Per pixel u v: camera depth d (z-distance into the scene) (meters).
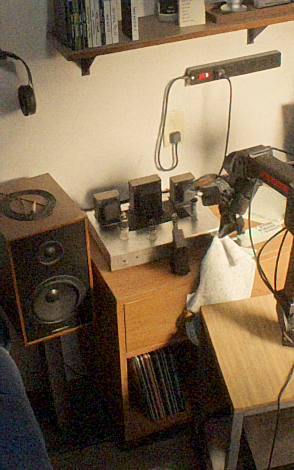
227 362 1.528
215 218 1.879
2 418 1.481
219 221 1.864
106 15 1.706
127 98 1.999
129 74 1.975
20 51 1.841
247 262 1.760
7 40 1.818
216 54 2.054
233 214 1.694
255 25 1.839
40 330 1.750
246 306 1.714
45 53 1.867
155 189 1.891
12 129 1.907
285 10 1.894
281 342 1.571
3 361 1.706
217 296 1.733
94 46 1.713
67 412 1.992
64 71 1.904
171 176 1.959
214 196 1.675
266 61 2.089
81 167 2.022
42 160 1.970
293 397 1.396
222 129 2.153
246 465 1.713
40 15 1.827
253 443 1.688
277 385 1.436
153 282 1.720
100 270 1.780
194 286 1.742
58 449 1.956
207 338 1.664
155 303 1.716
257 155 1.600
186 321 1.736
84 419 2.078
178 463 1.904
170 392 1.923
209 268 1.720
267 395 1.411
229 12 1.871
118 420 1.920
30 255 1.659
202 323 1.730
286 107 2.215
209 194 1.685
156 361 1.843
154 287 1.700
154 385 1.879
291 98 2.211
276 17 1.857
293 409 1.789
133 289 1.698
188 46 2.012
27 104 1.784
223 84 2.098
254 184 1.634
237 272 1.763
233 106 2.138
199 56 2.036
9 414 1.503
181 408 1.961
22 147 1.935
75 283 1.748
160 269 1.768
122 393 1.803
